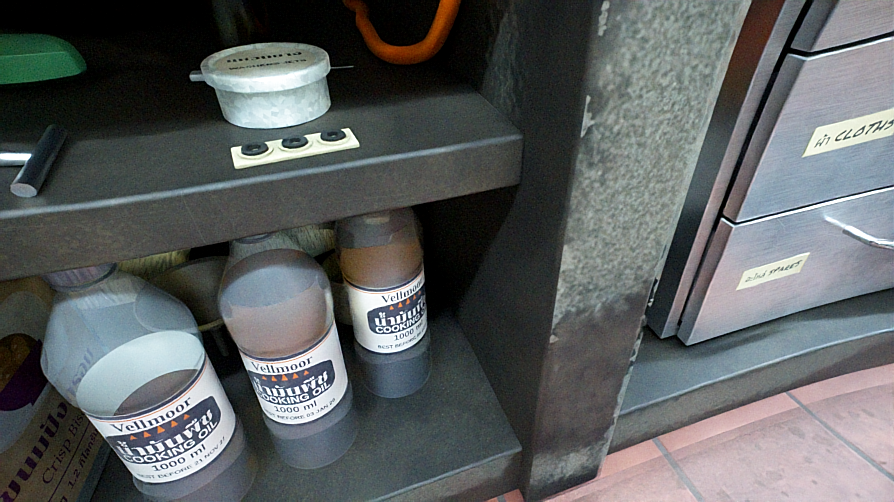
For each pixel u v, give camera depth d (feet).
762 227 1.625
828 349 2.016
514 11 1.051
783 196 1.566
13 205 0.876
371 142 1.078
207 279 1.939
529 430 1.544
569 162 0.969
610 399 1.528
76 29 1.650
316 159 1.015
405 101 1.265
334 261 2.143
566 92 0.927
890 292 2.246
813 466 1.897
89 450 1.574
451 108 1.226
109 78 1.383
